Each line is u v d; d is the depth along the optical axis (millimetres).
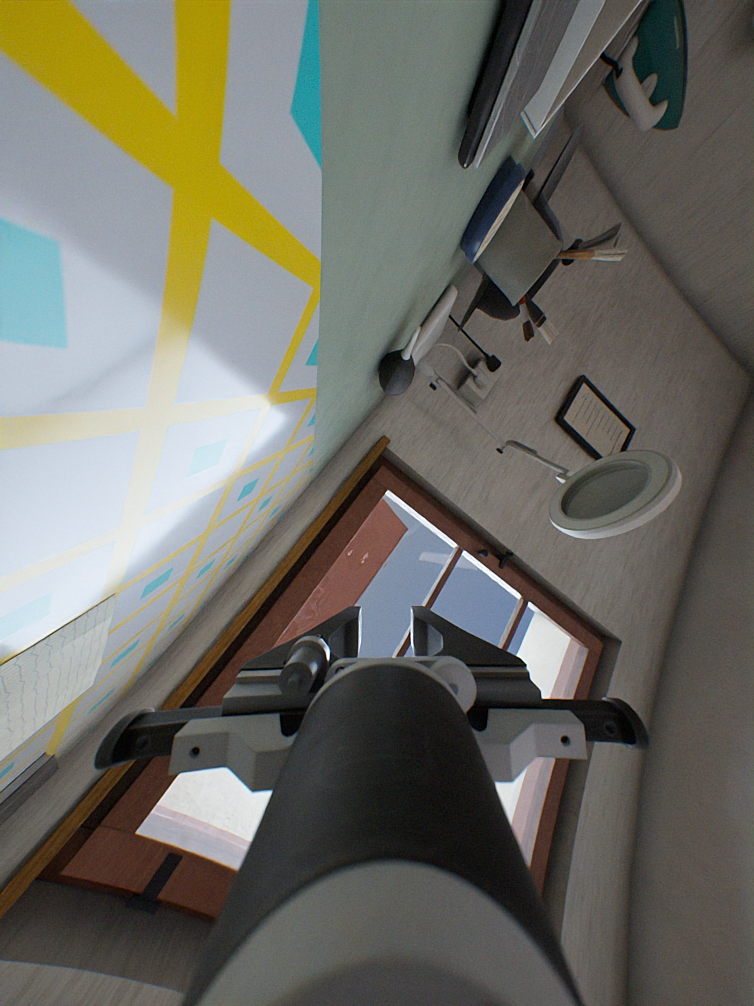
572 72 259
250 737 82
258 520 410
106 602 185
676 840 792
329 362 228
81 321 74
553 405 979
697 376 1292
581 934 744
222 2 66
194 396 120
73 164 60
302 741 63
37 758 339
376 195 142
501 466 865
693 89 1030
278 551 616
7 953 463
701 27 980
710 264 1232
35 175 58
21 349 69
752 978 680
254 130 80
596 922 762
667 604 1034
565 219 1112
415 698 66
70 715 314
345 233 138
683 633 994
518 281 422
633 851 829
